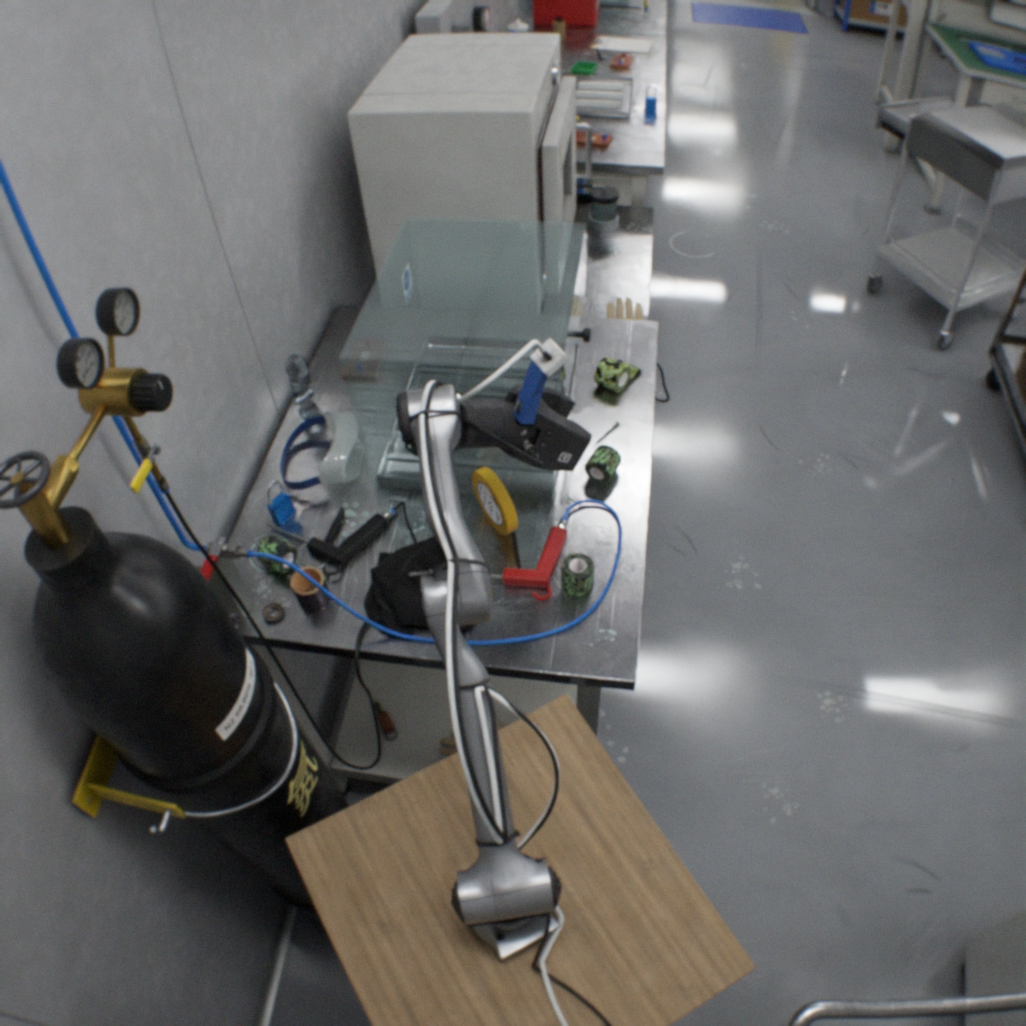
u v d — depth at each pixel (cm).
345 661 211.3
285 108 139.8
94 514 100.3
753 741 199.5
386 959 94.4
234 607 125.8
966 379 280.9
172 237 110.6
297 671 178.0
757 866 179.5
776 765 195.0
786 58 491.1
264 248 141.1
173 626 79.8
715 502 248.6
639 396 156.1
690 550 237.7
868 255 332.7
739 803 189.6
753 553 236.0
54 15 73.9
